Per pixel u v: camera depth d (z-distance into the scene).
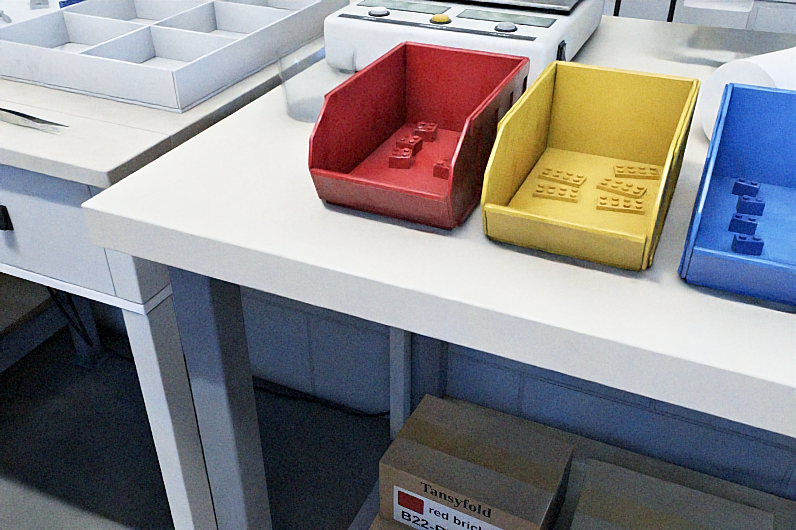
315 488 1.446
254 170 0.597
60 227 0.672
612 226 0.507
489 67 0.602
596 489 1.043
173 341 0.735
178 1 0.905
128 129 0.664
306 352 1.596
